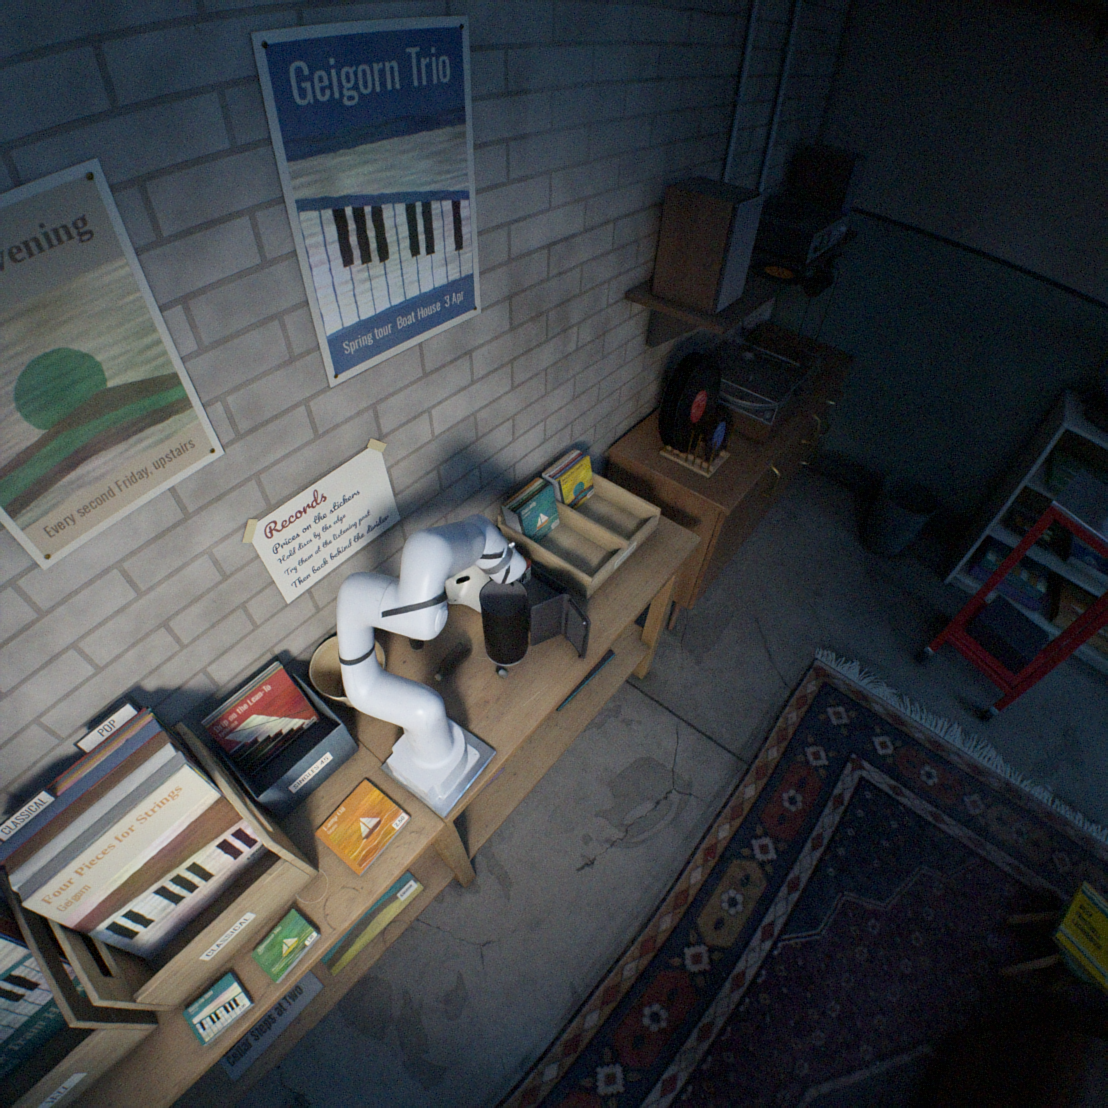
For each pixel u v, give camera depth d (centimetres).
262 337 76.7
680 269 134.7
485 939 151.7
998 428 213.7
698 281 133.5
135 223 55.7
